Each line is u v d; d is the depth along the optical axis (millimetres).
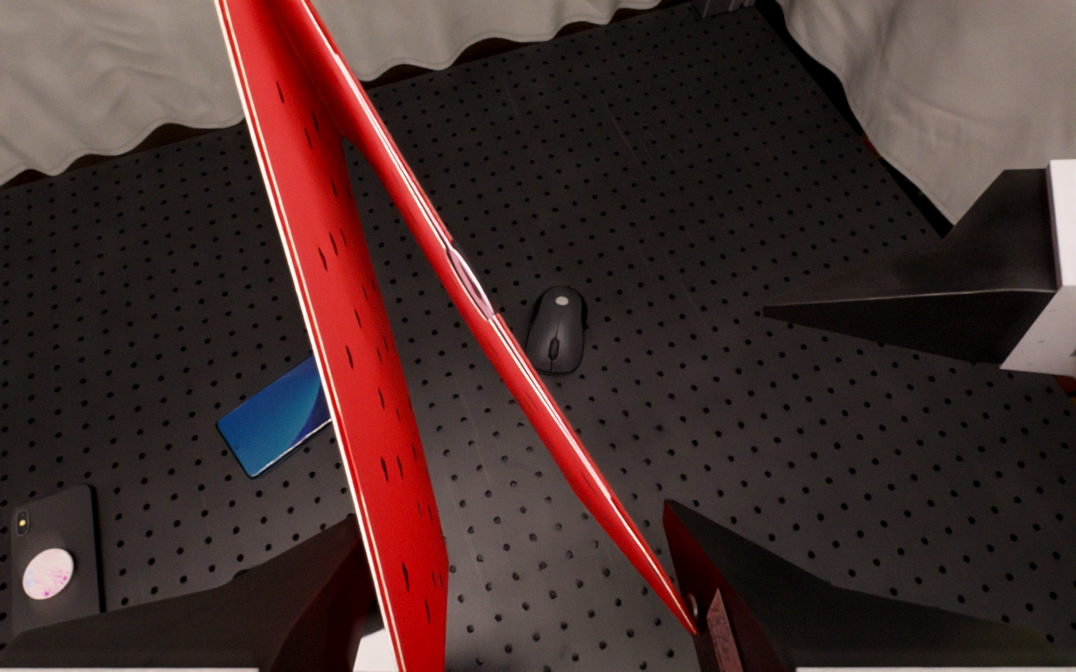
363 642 441
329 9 625
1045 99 489
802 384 541
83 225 627
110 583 477
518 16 704
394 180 130
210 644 73
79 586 469
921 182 628
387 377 168
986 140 548
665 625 459
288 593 85
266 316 578
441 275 172
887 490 500
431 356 558
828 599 83
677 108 686
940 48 547
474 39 732
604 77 709
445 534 489
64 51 562
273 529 493
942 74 554
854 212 621
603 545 484
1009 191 134
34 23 530
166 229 623
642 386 542
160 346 566
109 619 78
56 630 75
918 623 76
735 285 586
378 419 133
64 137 641
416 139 672
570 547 484
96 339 570
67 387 549
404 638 103
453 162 657
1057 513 490
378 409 137
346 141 672
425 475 203
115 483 511
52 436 530
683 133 670
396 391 180
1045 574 470
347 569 99
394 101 697
